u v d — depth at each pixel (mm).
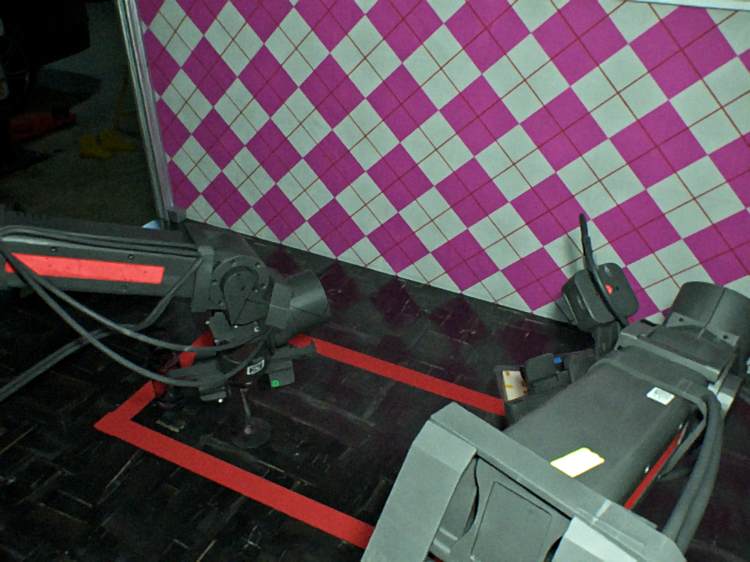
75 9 4981
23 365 1029
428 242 1175
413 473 246
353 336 1092
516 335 1095
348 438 903
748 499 819
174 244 560
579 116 943
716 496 823
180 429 916
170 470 856
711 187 908
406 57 1021
